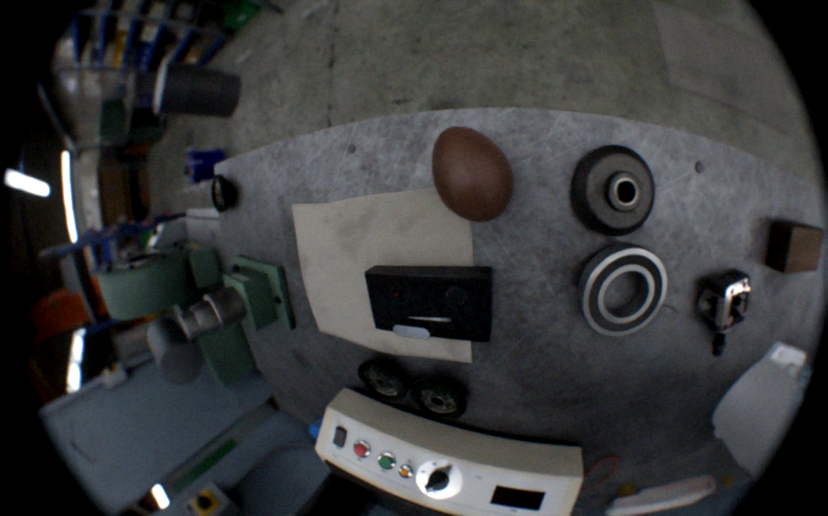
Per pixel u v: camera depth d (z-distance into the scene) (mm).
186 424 392
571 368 199
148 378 479
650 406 163
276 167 290
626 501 172
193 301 590
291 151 271
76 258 642
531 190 180
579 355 193
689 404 137
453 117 188
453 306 192
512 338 218
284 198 296
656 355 156
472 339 205
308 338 359
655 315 152
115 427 228
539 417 228
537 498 162
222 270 589
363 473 232
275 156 286
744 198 85
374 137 222
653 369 159
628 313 154
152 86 1378
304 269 311
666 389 152
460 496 190
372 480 225
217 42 1349
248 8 1117
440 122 194
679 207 125
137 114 2027
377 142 222
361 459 243
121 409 297
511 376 229
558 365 204
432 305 211
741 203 88
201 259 533
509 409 241
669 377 150
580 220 169
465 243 213
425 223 223
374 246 253
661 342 152
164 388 476
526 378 223
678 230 130
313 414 464
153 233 572
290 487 334
